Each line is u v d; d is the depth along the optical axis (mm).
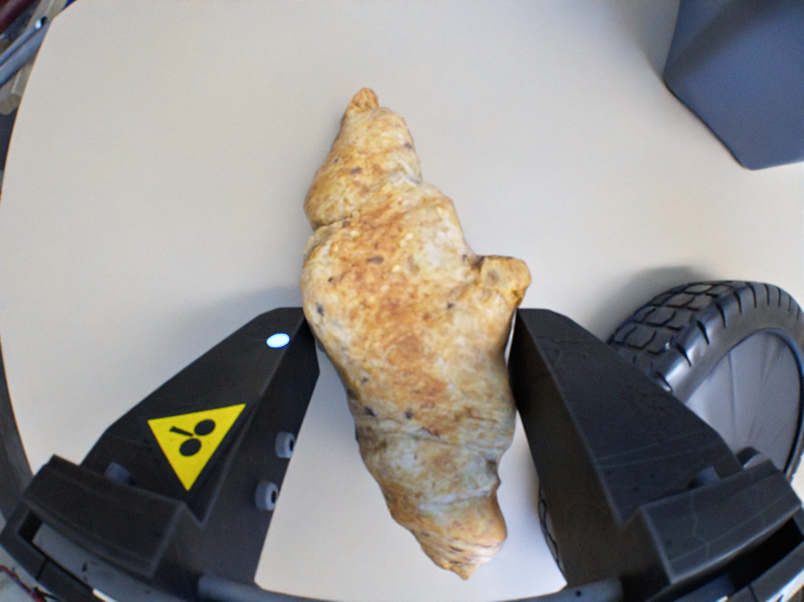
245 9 130
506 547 141
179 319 136
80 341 137
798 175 133
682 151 133
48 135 131
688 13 107
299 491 139
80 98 131
